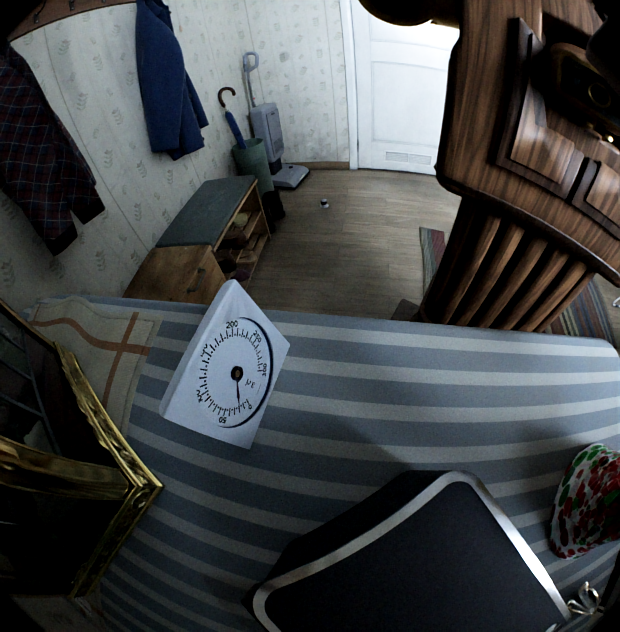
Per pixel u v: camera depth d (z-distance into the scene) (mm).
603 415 104
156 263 869
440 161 251
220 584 87
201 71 886
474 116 180
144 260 893
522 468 106
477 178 234
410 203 1622
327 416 142
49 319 215
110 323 195
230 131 1357
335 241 1461
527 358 143
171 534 104
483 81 142
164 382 161
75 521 58
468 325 474
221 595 82
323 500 116
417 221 1511
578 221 174
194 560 95
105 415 137
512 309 349
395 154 1760
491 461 113
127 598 65
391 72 1196
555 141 134
